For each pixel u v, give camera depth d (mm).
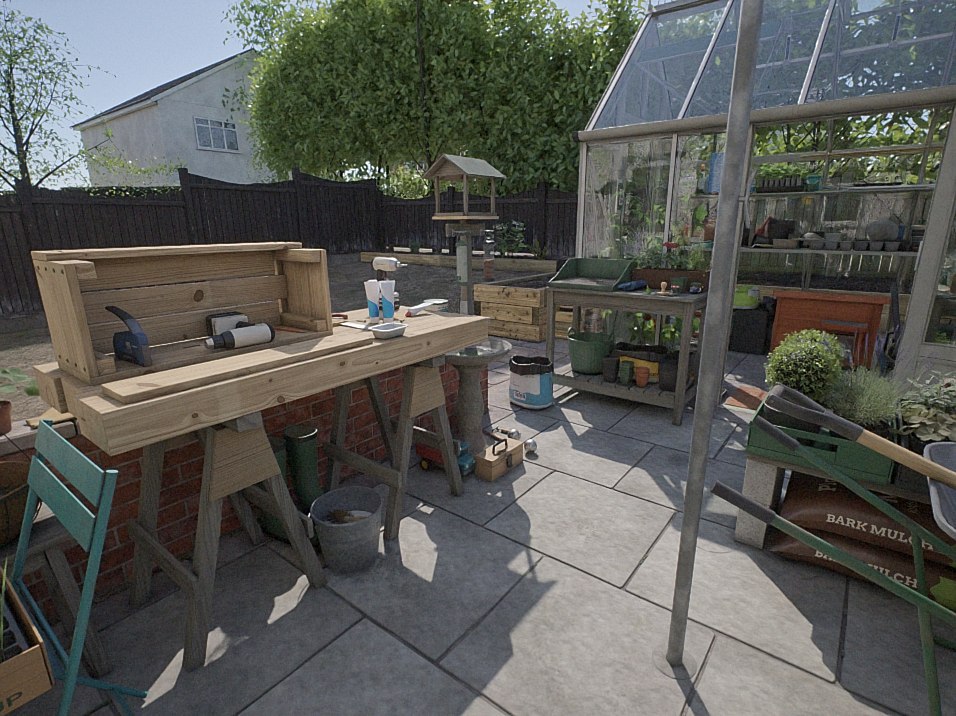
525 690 1338
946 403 1609
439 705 1297
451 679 1371
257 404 1341
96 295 1411
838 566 1730
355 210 10082
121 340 1404
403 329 1766
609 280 3423
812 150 6158
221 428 1354
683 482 2395
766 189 4513
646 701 1305
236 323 1650
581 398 3543
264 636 1518
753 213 6417
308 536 1630
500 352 2420
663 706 1291
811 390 1669
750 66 1001
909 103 2449
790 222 4510
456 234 2857
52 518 1342
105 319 1437
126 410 1098
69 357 1313
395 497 1956
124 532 1723
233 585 1734
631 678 1371
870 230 3983
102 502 848
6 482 1334
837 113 2700
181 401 1186
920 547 1406
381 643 1490
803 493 1805
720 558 1854
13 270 6221
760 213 6370
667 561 1840
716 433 2942
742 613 1594
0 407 1433
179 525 1867
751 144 2965
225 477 1377
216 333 1614
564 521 2090
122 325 1472
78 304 1197
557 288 3332
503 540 1969
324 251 1708
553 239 8230
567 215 7991
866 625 1544
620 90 3855
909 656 1433
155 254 1431
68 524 905
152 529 1638
